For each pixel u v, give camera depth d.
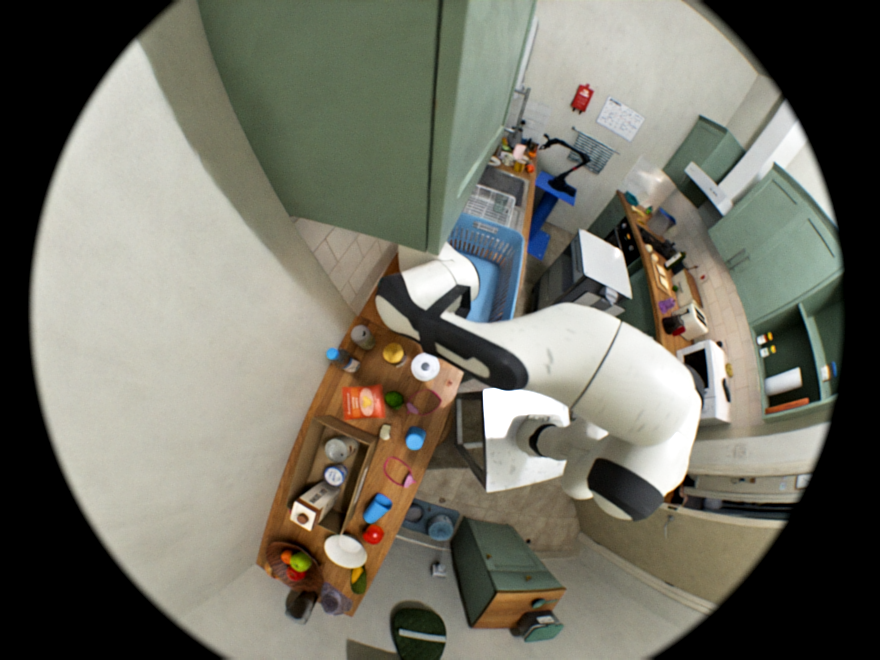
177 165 0.091
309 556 0.323
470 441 1.381
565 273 1.343
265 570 0.251
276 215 0.290
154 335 0.123
